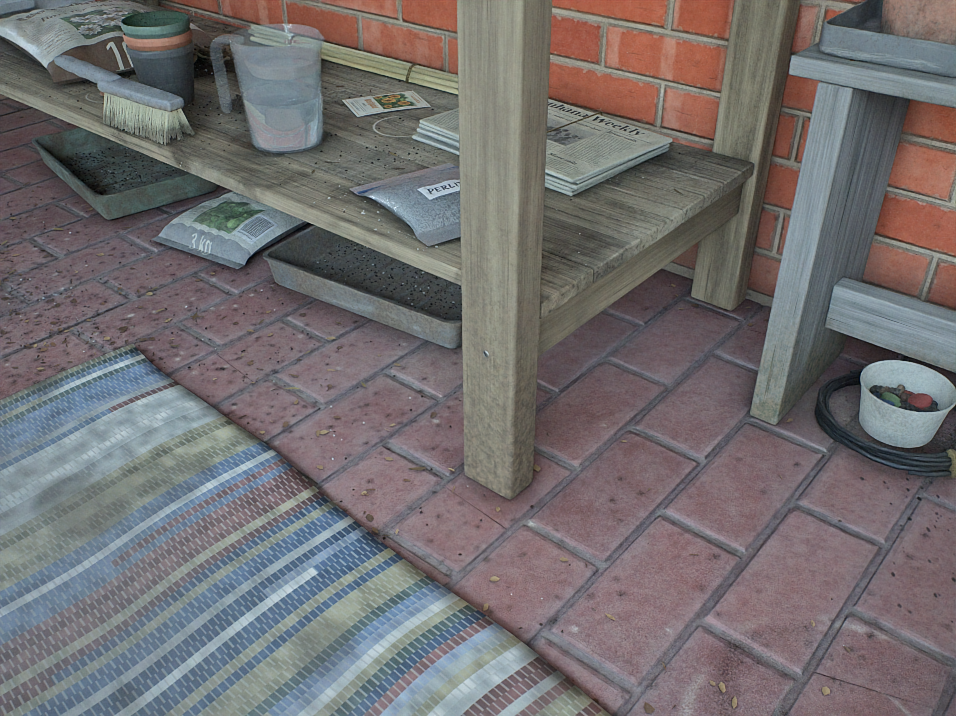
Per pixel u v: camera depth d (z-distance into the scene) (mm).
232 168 1200
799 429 1120
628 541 966
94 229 1581
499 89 765
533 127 786
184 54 1360
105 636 855
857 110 923
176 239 1528
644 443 1097
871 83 874
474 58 767
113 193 1580
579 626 871
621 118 1387
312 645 845
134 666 827
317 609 878
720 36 1225
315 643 846
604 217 1075
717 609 887
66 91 1465
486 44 753
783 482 1039
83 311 1353
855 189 1020
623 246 1013
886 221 1190
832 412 1148
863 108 936
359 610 876
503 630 856
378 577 911
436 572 928
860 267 1165
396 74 1510
